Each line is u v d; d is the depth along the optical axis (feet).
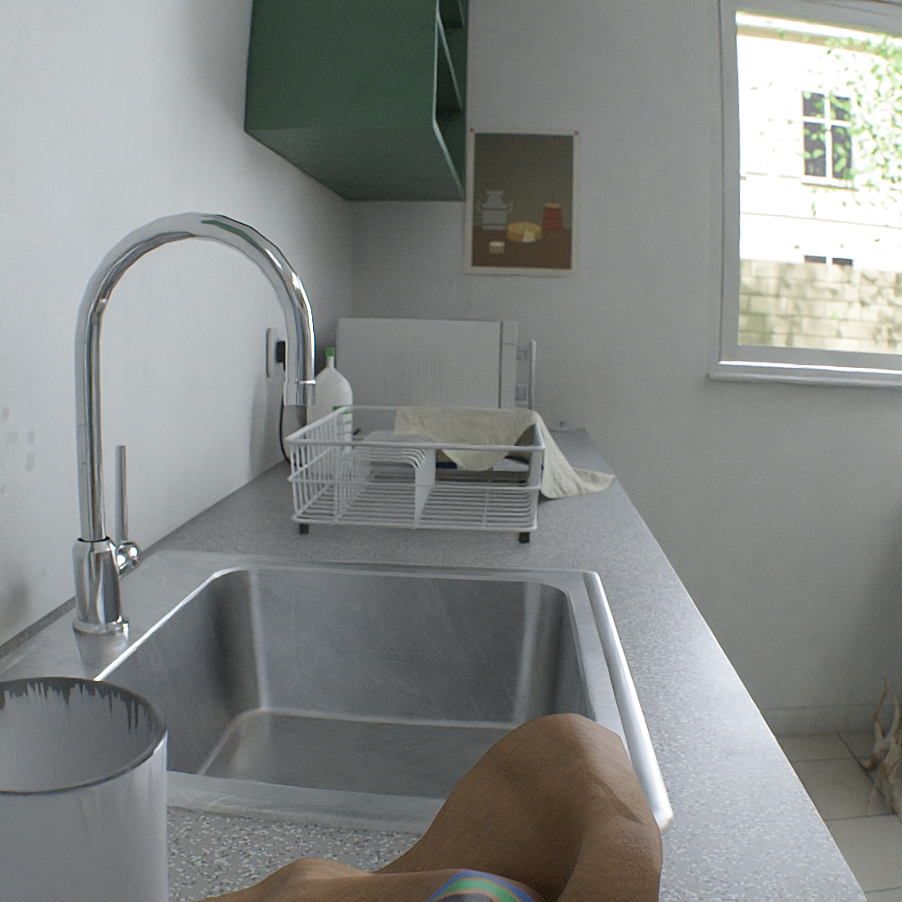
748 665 7.923
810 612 7.820
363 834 1.479
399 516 3.755
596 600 2.842
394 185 6.307
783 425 7.599
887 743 6.671
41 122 2.307
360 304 7.663
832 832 6.148
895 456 7.573
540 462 3.586
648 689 2.155
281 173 5.131
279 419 5.409
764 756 1.766
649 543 3.643
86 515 2.335
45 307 2.466
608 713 2.000
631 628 2.612
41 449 2.486
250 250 2.211
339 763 2.817
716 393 7.596
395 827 1.498
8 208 2.189
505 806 1.291
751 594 7.826
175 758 2.495
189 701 2.666
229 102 4.044
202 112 3.687
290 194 5.383
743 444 7.643
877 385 7.367
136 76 2.940
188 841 1.404
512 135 7.370
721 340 7.594
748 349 7.590
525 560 3.362
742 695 2.098
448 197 6.931
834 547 7.723
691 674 2.247
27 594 2.393
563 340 7.610
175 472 3.660
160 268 3.380
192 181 3.656
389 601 3.136
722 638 7.899
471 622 3.125
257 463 4.945
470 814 1.295
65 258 2.570
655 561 3.365
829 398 7.540
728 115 7.307
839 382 7.386
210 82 3.743
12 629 2.294
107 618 2.364
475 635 3.128
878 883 5.358
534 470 3.990
